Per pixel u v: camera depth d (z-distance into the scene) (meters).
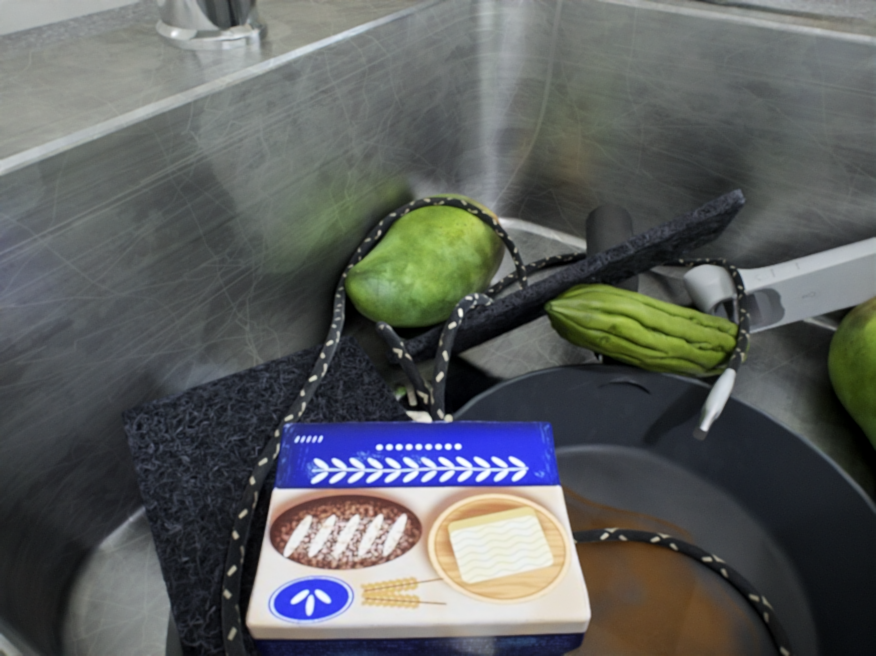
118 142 0.238
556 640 0.190
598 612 0.268
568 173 0.477
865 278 0.369
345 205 0.370
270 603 0.182
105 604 0.270
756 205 0.419
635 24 0.404
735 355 0.322
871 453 0.345
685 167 0.431
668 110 0.419
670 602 0.272
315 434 0.228
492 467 0.219
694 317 0.317
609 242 0.389
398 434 0.229
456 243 0.392
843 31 0.355
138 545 0.292
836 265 0.366
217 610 0.213
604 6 0.408
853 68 0.357
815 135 0.382
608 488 0.317
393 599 0.184
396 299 0.359
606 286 0.284
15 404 0.234
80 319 0.247
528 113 0.469
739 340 0.337
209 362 0.314
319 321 0.383
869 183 0.380
